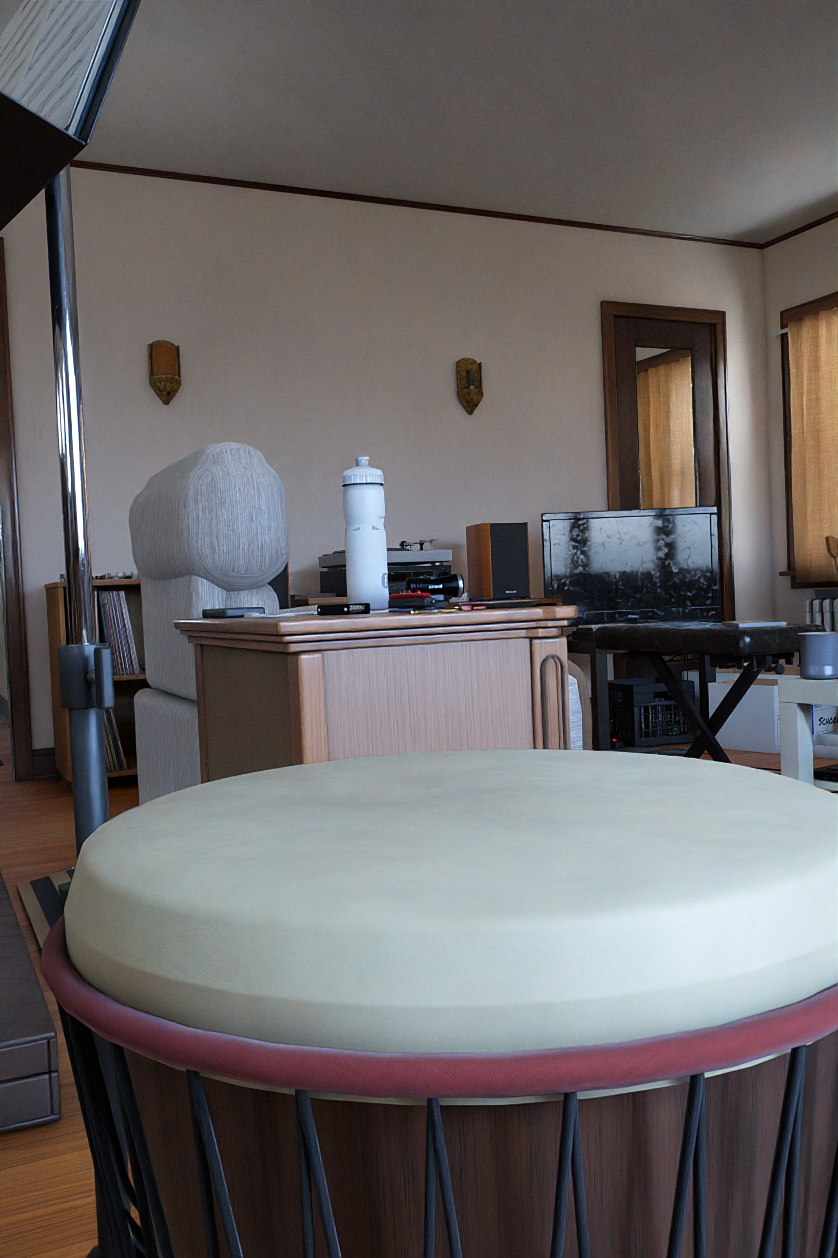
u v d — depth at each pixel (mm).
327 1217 300
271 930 307
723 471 5726
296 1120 296
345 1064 288
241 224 4643
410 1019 291
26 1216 1212
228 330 4628
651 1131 313
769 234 5656
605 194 4976
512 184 4804
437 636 1473
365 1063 287
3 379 4245
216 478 2220
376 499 1918
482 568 4510
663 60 3723
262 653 1541
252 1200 331
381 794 467
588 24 3463
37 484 4317
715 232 5586
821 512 5434
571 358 5344
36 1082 1410
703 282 5673
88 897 367
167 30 3390
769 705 4191
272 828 407
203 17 3324
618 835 372
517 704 1530
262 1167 327
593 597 4702
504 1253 310
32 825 3408
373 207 4895
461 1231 310
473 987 291
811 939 321
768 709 4196
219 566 2231
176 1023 318
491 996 290
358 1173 313
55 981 364
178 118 4008
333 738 1416
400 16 3367
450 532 5083
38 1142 1379
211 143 4239
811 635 2344
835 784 2359
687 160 4616
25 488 4298
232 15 3319
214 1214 322
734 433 5775
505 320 5186
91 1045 435
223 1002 309
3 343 4242
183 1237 359
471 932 295
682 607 4706
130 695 4427
